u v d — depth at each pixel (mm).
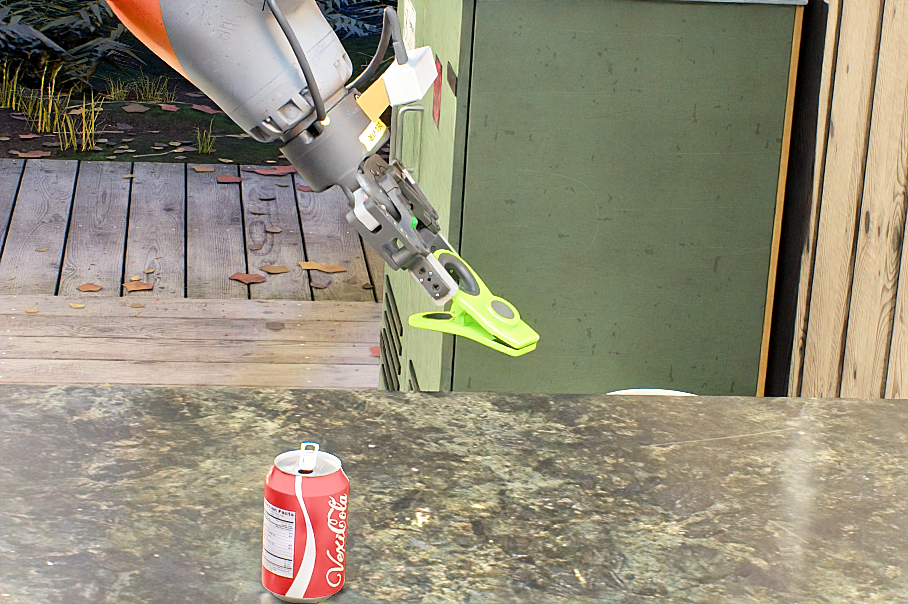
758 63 3353
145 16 1730
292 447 2152
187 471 2082
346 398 2285
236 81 1736
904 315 2957
